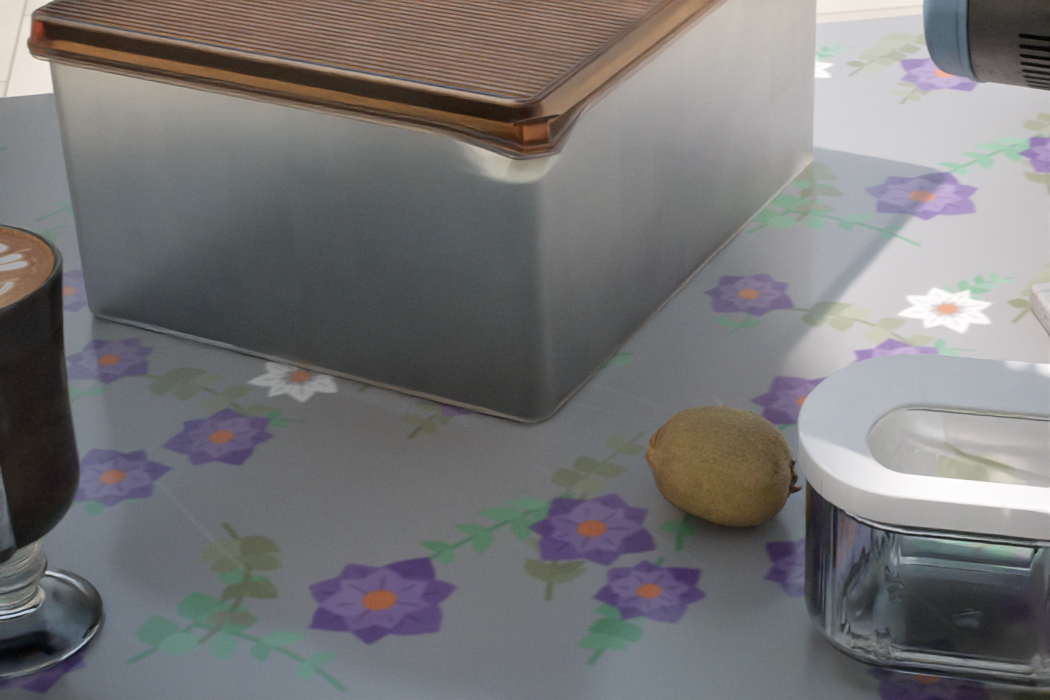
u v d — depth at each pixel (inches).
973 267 41.82
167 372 39.63
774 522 34.83
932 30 35.85
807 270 41.98
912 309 40.52
